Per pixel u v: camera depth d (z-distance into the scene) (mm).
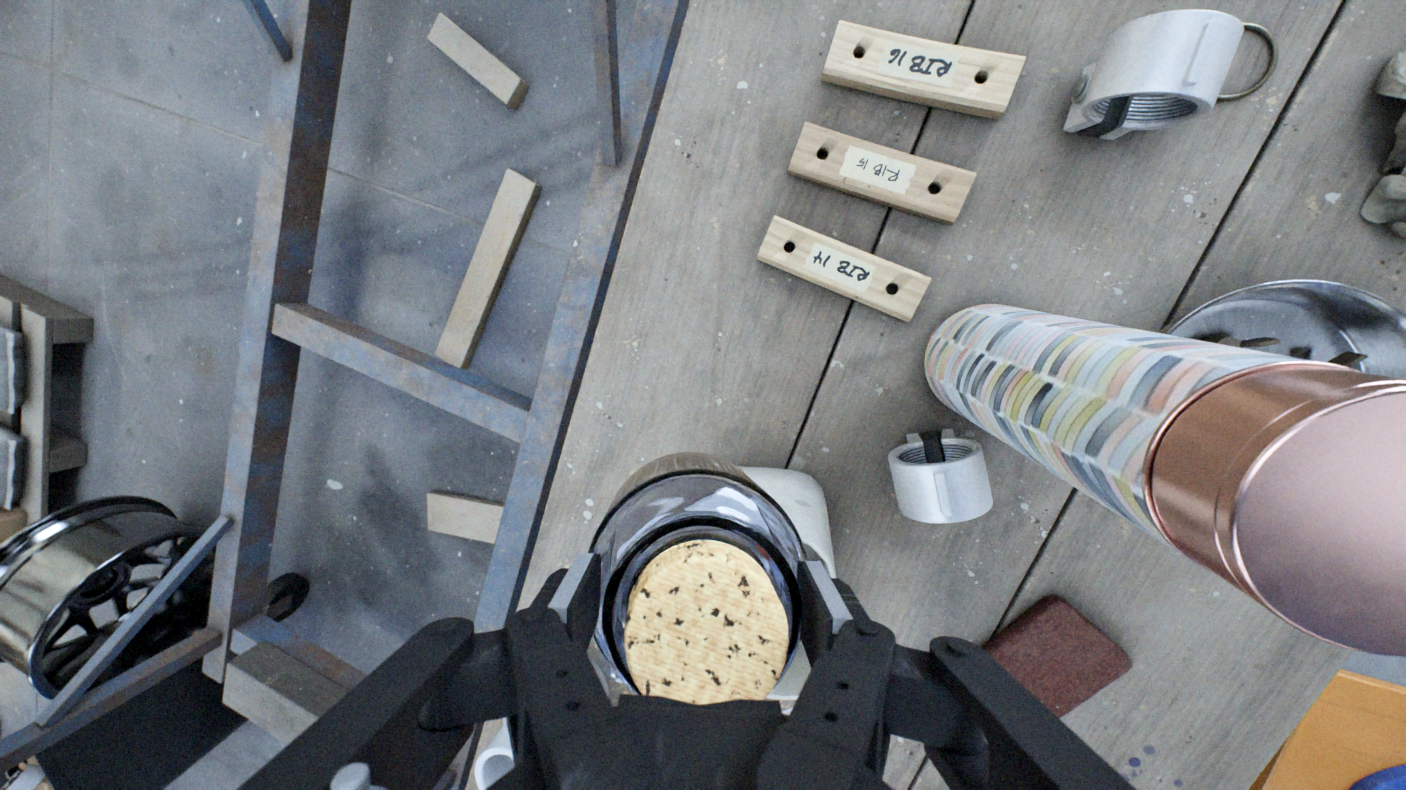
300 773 77
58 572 1407
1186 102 293
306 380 1613
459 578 1579
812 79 380
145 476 1876
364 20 1371
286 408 1400
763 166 398
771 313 414
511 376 1424
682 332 435
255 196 1553
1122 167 341
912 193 356
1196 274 341
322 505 1677
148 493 1887
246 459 1355
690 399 443
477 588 1567
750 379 427
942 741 109
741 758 83
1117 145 340
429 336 1472
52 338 1734
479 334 1417
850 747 78
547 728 81
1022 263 364
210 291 1658
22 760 1120
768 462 434
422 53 1343
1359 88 306
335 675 1456
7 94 1755
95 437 1914
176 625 1755
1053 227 356
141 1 1549
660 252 429
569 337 1065
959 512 325
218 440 1753
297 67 1131
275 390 1350
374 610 1690
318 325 1239
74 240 1781
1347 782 415
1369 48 302
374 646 1715
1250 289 301
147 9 1548
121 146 1659
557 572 157
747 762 82
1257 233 328
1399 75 288
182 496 1842
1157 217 340
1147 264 346
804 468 426
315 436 1639
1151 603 376
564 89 1262
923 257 379
